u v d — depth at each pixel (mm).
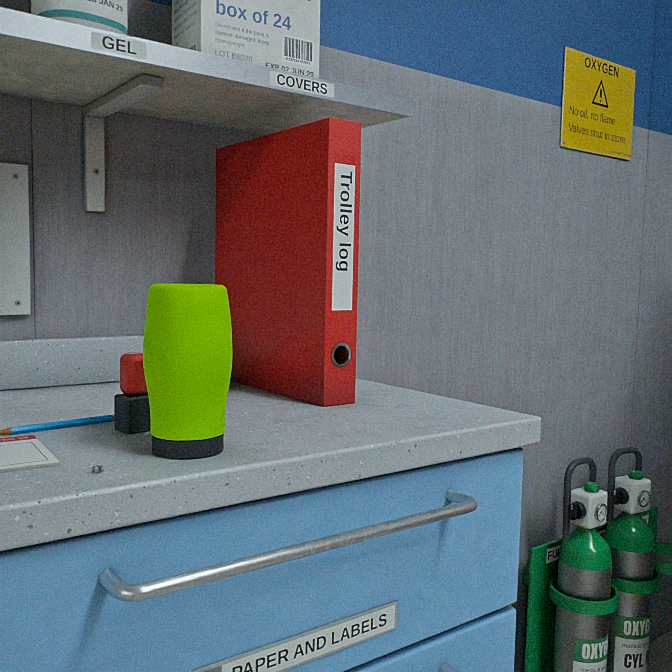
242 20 837
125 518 486
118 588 465
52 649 473
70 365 886
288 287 831
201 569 494
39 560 463
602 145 1542
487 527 731
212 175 1002
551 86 1430
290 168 818
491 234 1360
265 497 554
